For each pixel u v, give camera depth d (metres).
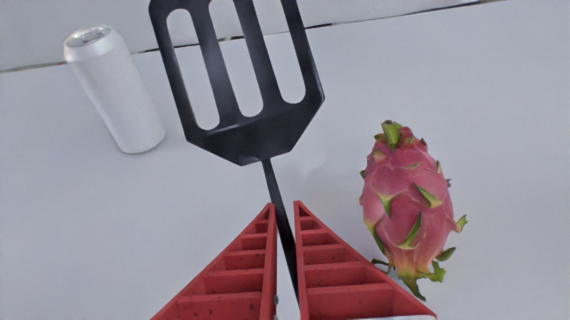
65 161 0.502
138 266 0.353
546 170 0.361
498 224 0.325
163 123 0.534
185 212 0.396
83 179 0.466
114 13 0.696
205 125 0.513
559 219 0.319
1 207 0.451
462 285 0.290
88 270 0.358
